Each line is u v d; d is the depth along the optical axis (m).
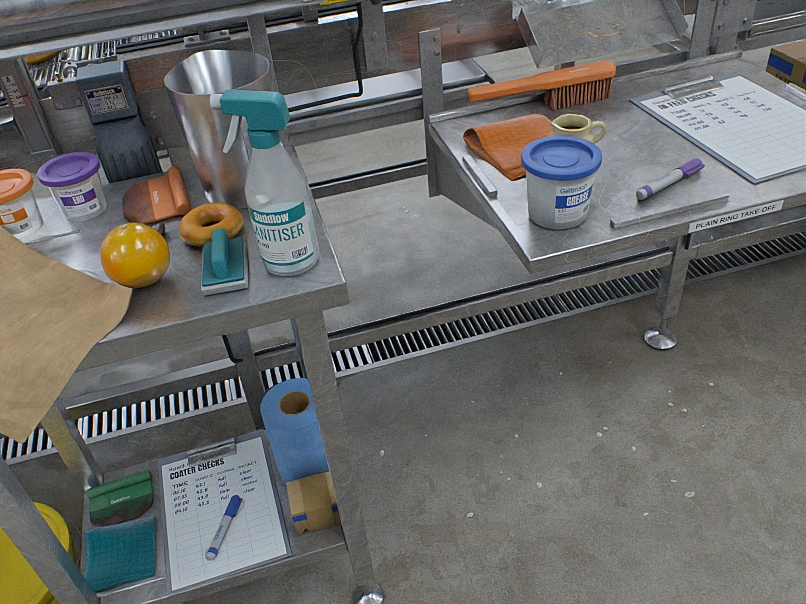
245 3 1.094
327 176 2.891
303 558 1.366
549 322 2.150
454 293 2.285
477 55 1.358
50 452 1.926
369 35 1.272
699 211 1.043
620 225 1.025
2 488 1.050
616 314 2.153
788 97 1.278
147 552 1.383
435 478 1.767
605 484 1.715
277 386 1.426
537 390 1.953
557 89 1.296
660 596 1.502
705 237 1.871
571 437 1.826
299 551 1.368
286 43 1.247
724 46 1.503
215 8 1.087
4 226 1.073
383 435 1.880
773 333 2.042
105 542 1.393
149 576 1.351
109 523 1.441
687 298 2.180
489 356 2.064
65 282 1.000
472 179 1.158
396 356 2.097
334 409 1.145
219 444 1.565
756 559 1.545
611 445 1.798
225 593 1.585
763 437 1.779
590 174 0.973
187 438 1.926
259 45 1.141
